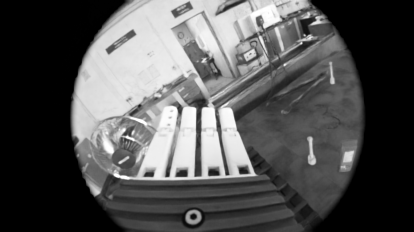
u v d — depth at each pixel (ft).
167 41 10.029
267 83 2.984
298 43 3.877
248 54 10.645
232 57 12.161
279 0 11.455
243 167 0.300
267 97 3.123
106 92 9.783
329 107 1.551
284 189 0.988
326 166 1.069
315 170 1.101
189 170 0.260
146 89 10.797
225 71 14.337
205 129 0.397
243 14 11.043
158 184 0.180
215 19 10.504
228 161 0.311
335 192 0.865
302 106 1.830
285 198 0.899
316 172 1.082
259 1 10.986
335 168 1.008
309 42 3.590
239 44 10.438
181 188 0.184
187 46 18.766
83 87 8.934
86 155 5.307
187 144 0.324
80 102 9.082
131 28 8.824
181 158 0.284
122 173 1.328
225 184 0.195
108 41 8.552
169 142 0.331
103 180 5.491
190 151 0.304
